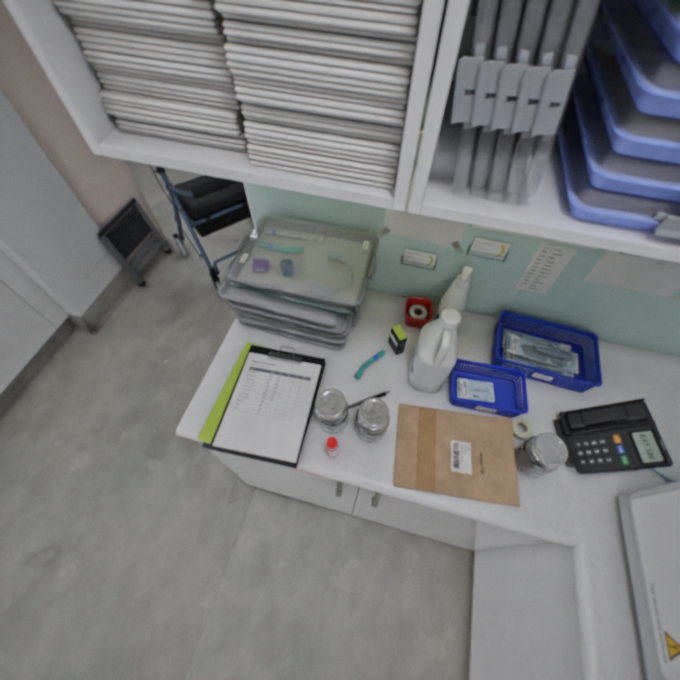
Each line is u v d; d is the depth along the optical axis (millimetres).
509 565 1100
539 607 894
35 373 1924
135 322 2129
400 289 1119
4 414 1795
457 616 1398
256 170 463
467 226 872
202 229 2024
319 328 905
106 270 2080
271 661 1309
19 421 1777
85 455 1695
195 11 362
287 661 1310
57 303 1909
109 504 1582
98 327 2096
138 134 504
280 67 366
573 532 787
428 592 1438
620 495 801
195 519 1559
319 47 346
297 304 918
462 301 973
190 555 1484
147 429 1773
